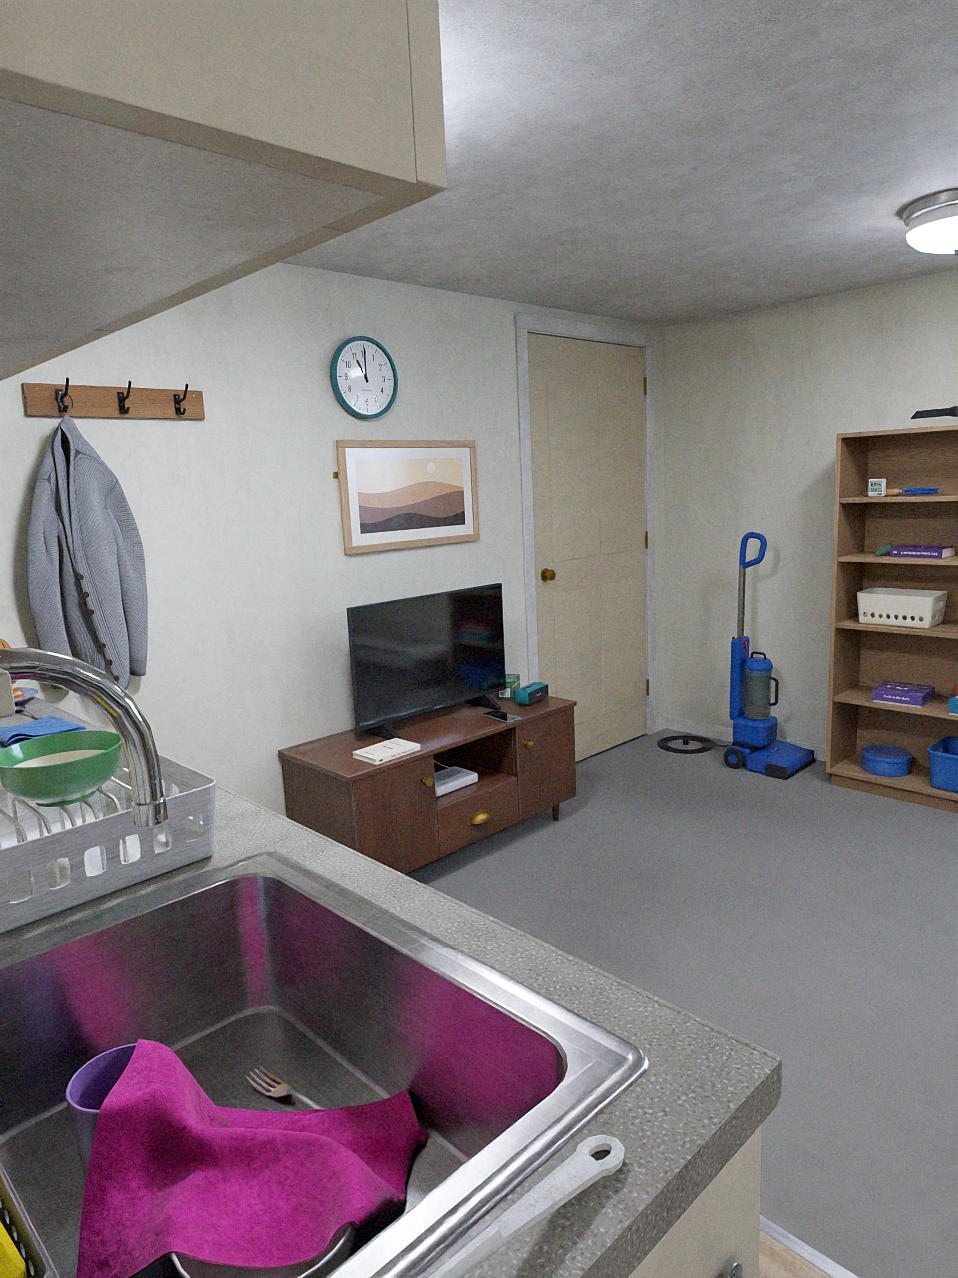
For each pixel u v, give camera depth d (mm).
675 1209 554
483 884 2864
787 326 3714
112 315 535
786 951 2383
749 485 3967
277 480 2746
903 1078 1869
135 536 2390
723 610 4175
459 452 3275
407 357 3068
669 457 4256
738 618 3869
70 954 877
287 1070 912
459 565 3356
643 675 4352
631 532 4143
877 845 3020
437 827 2832
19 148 278
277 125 285
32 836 1150
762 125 1786
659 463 4256
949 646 3428
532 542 3630
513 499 3535
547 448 3654
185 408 2487
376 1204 660
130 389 2370
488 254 2693
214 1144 709
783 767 3690
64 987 874
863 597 3411
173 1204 667
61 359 2254
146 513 2457
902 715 3609
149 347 2414
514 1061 722
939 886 2708
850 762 3661
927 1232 1492
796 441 3769
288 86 286
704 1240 589
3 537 2200
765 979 2256
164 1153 712
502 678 3303
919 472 3403
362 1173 686
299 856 1055
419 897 935
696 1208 575
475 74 1505
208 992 986
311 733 2941
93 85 244
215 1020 994
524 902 2729
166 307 527
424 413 3151
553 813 3364
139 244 389
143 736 633
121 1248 655
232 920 1004
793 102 1681
